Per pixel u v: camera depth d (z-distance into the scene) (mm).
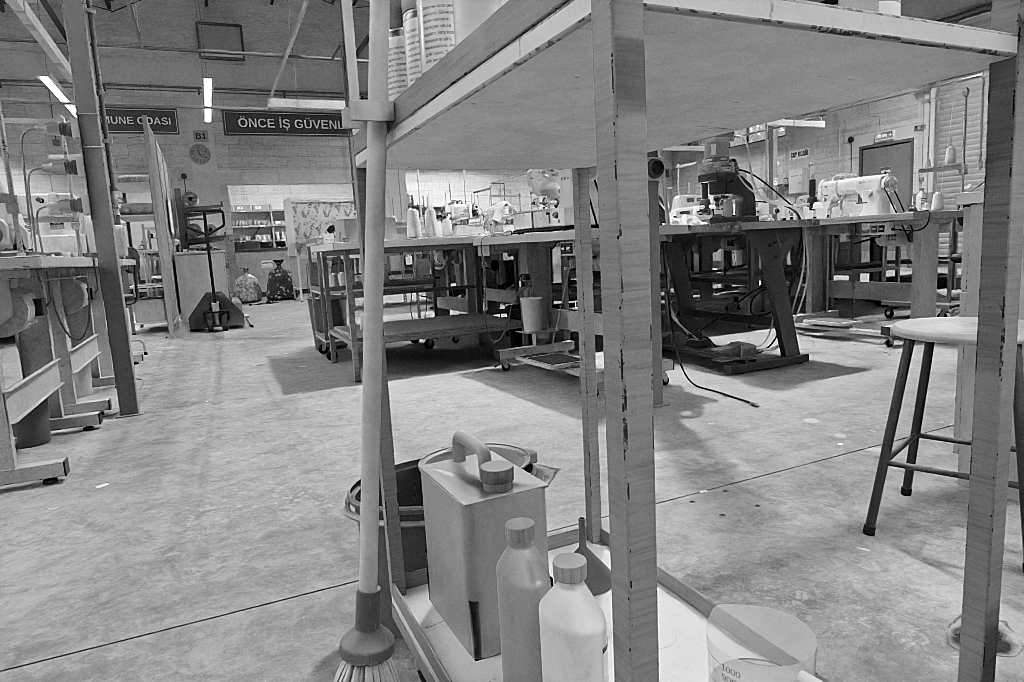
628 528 395
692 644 898
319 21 12225
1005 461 561
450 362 4129
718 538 1536
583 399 1187
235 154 11879
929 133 10254
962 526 1523
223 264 7957
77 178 10905
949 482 1786
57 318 3055
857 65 511
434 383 3506
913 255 3856
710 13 380
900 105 10630
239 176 11946
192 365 4577
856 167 11478
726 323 5235
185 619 1308
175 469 2273
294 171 12336
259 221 14965
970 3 9488
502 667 809
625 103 361
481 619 879
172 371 4367
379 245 773
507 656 782
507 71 478
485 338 5129
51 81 7051
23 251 2105
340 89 12515
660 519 1658
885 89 606
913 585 1285
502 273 6133
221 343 5725
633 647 407
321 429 2698
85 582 1483
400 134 737
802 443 2186
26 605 1392
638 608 405
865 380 3032
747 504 1719
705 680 824
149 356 5153
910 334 1416
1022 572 1308
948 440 1611
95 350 3750
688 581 1351
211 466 2285
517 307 4354
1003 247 531
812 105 667
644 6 361
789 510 1667
